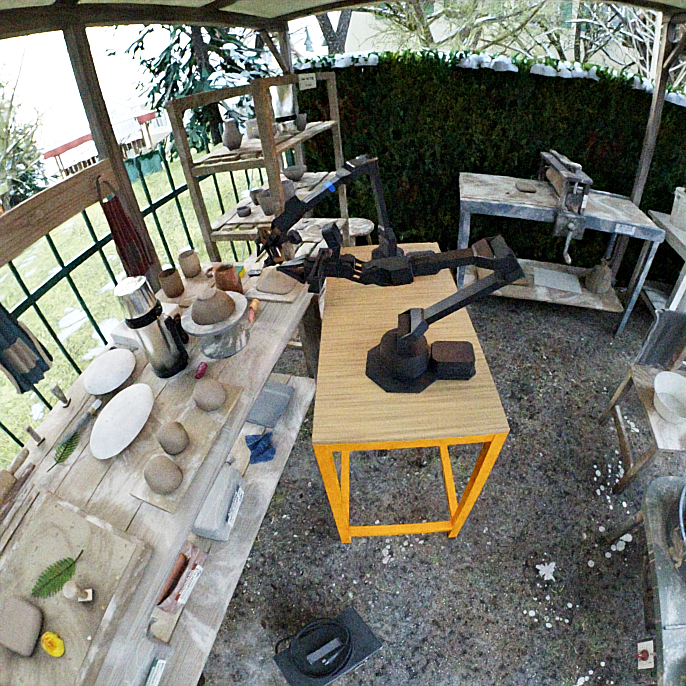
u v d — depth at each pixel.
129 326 0.810
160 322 0.850
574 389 1.826
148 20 0.895
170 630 0.928
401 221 2.910
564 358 2.010
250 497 1.310
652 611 0.778
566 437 1.612
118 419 0.789
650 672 0.577
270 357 0.979
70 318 2.956
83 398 0.922
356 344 1.058
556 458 1.537
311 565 1.319
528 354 2.068
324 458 0.877
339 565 1.311
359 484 1.580
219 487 1.204
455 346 0.935
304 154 2.504
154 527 0.631
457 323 1.087
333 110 1.786
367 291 1.257
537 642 0.970
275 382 1.691
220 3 1.171
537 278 2.294
